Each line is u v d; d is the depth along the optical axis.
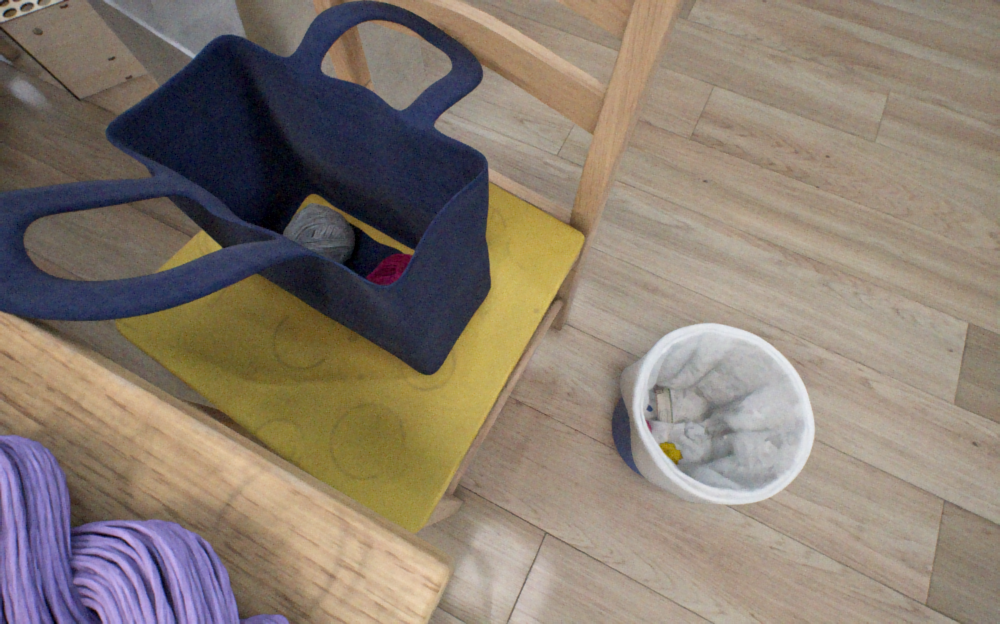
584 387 0.959
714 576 0.842
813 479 0.896
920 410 0.939
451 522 0.874
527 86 0.489
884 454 0.911
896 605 0.825
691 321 1.006
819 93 1.217
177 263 0.559
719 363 0.782
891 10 1.317
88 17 1.094
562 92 0.461
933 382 0.959
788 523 0.870
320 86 0.402
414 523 0.460
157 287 0.247
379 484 0.473
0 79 1.249
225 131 0.447
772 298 1.023
